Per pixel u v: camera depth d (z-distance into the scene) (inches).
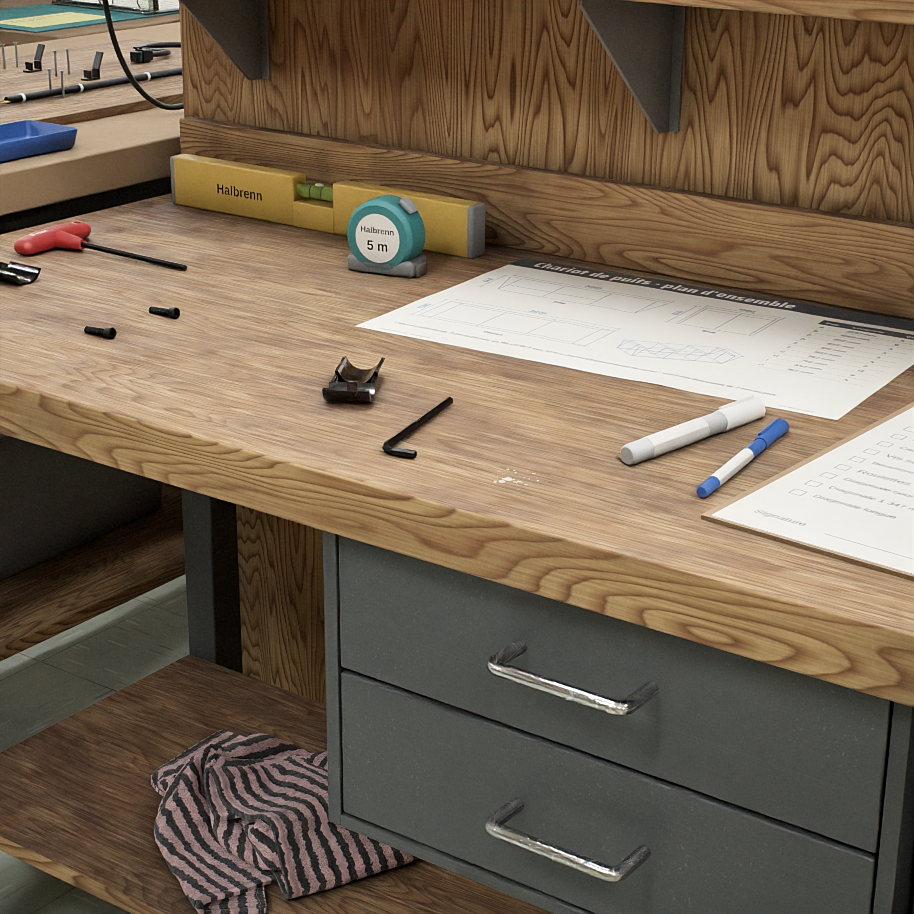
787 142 64.26
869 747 42.36
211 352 58.21
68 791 73.06
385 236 66.63
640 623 43.75
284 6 75.78
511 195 70.43
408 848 52.37
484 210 69.48
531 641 47.46
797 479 47.72
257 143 77.31
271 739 73.61
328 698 52.55
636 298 64.46
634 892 47.83
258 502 50.25
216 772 69.14
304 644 85.92
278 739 73.87
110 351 58.23
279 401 53.74
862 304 63.12
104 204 82.45
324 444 50.34
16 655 103.29
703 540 44.23
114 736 77.23
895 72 61.25
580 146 69.29
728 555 43.40
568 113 69.19
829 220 62.96
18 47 107.42
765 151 64.85
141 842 69.63
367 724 51.91
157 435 51.89
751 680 43.76
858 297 63.14
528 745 48.55
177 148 82.14
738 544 44.02
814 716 43.00
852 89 62.31
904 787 42.13
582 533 44.59
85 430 53.66
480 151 72.06
